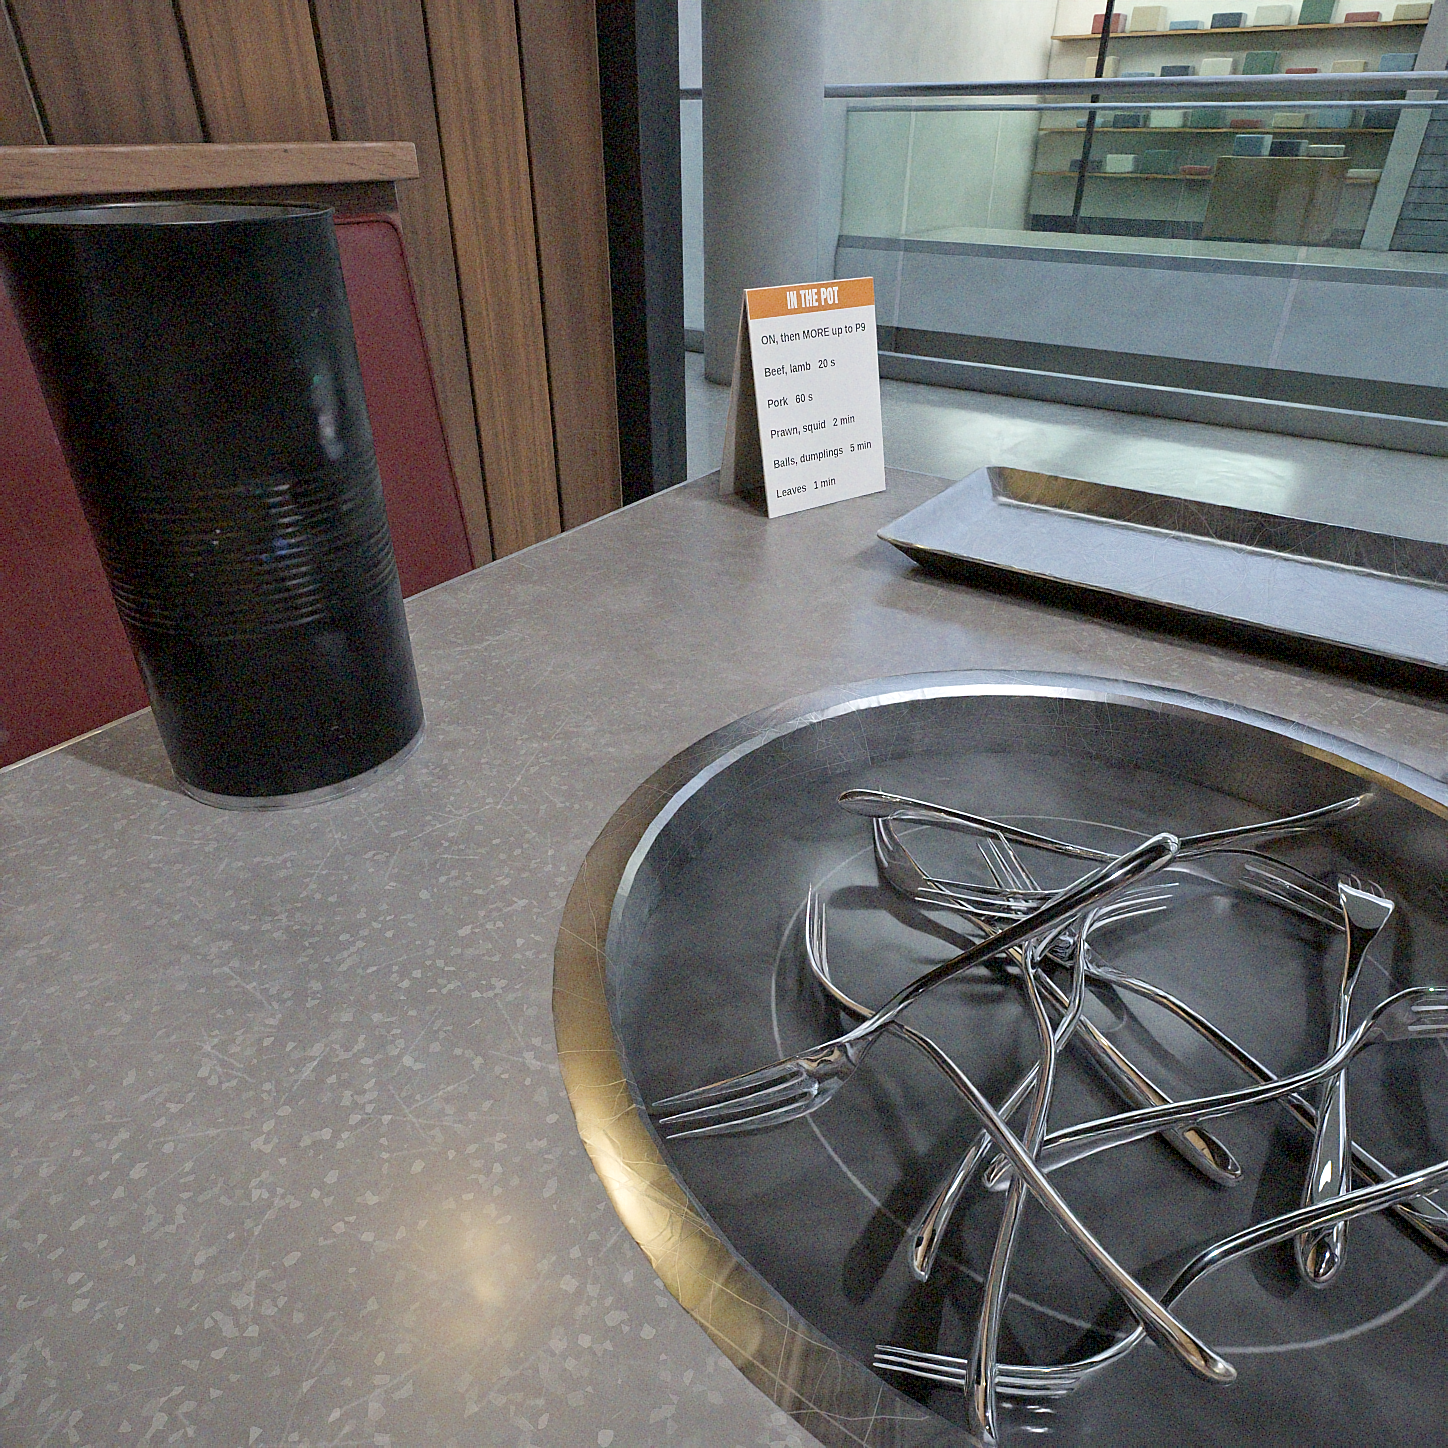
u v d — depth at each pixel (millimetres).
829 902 384
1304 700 449
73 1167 248
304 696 358
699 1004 340
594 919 324
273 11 834
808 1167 287
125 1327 215
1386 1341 246
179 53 787
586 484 1331
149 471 308
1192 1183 282
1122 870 329
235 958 310
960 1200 278
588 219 1193
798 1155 290
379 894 336
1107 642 499
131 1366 208
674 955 360
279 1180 245
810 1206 276
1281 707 444
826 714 441
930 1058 290
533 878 343
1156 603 491
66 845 358
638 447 1360
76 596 765
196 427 303
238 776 368
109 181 704
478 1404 202
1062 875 398
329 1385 205
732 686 460
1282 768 426
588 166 1168
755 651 491
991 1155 290
